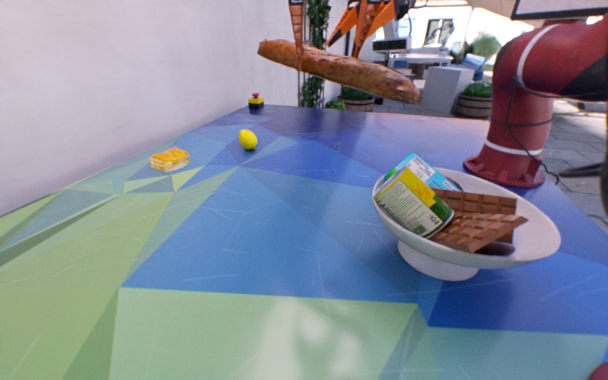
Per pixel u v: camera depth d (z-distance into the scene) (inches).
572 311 15.94
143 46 40.01
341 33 20.72
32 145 29.31
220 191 28.30
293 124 50.09
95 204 26.08
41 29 28.42
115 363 13.37
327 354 13.76
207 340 14.39
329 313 15.81
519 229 17.77
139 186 29.23
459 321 15.37
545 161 124.70
